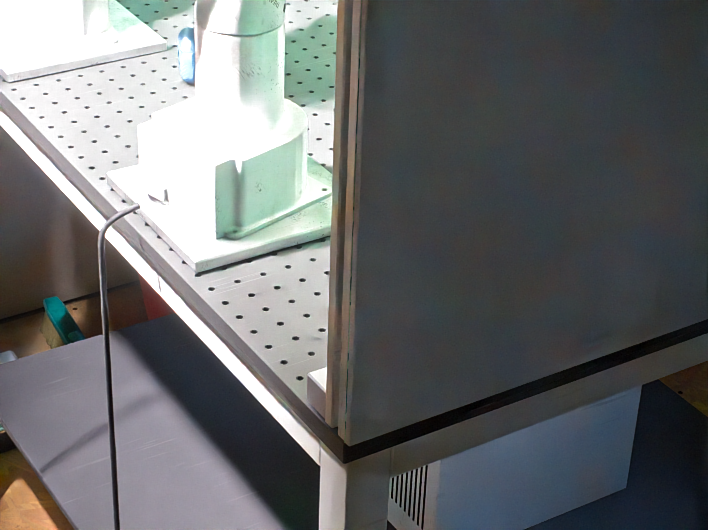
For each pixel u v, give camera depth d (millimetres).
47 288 2875
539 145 1139
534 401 1298
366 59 1018
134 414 2249
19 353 2774
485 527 2017
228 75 1382
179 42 1694
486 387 1232
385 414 1184
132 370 2341
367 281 1110
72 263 2880
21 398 2273
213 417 2249
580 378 1300
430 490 1949
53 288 2882
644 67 1160
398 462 1242
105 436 2204
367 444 1196
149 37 1785
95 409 2256
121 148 1579
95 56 1740
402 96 1048
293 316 1328
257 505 2088
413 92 1052
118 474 2134
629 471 2176
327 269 1395
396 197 1088
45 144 1600
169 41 1809
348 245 1099
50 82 1705
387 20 1012
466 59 1063
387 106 1045
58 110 1647
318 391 1203
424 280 1140
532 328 1229
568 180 1172
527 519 2057
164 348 2392
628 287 1268
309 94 1701
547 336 1243
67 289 2900
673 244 1274
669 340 1341
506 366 1233
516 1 1063
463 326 1185
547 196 1168
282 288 1366
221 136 1410
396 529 2057
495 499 2001
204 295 1352
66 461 2154
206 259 1380
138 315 2889
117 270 2942
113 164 1549
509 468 1987
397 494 2028
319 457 1253
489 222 1148
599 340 1280
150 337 2416
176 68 1747
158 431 2217
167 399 2282
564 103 1133
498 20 1063
